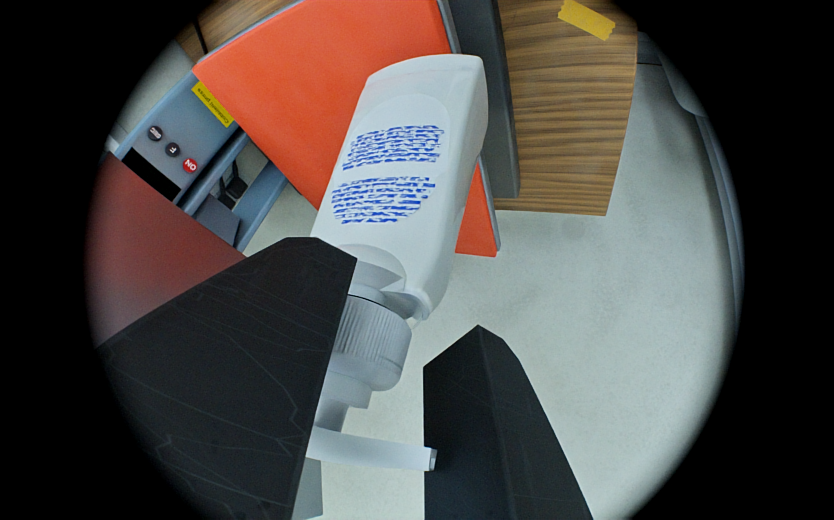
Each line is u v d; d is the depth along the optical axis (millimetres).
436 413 73
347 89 211
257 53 202
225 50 206
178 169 297
